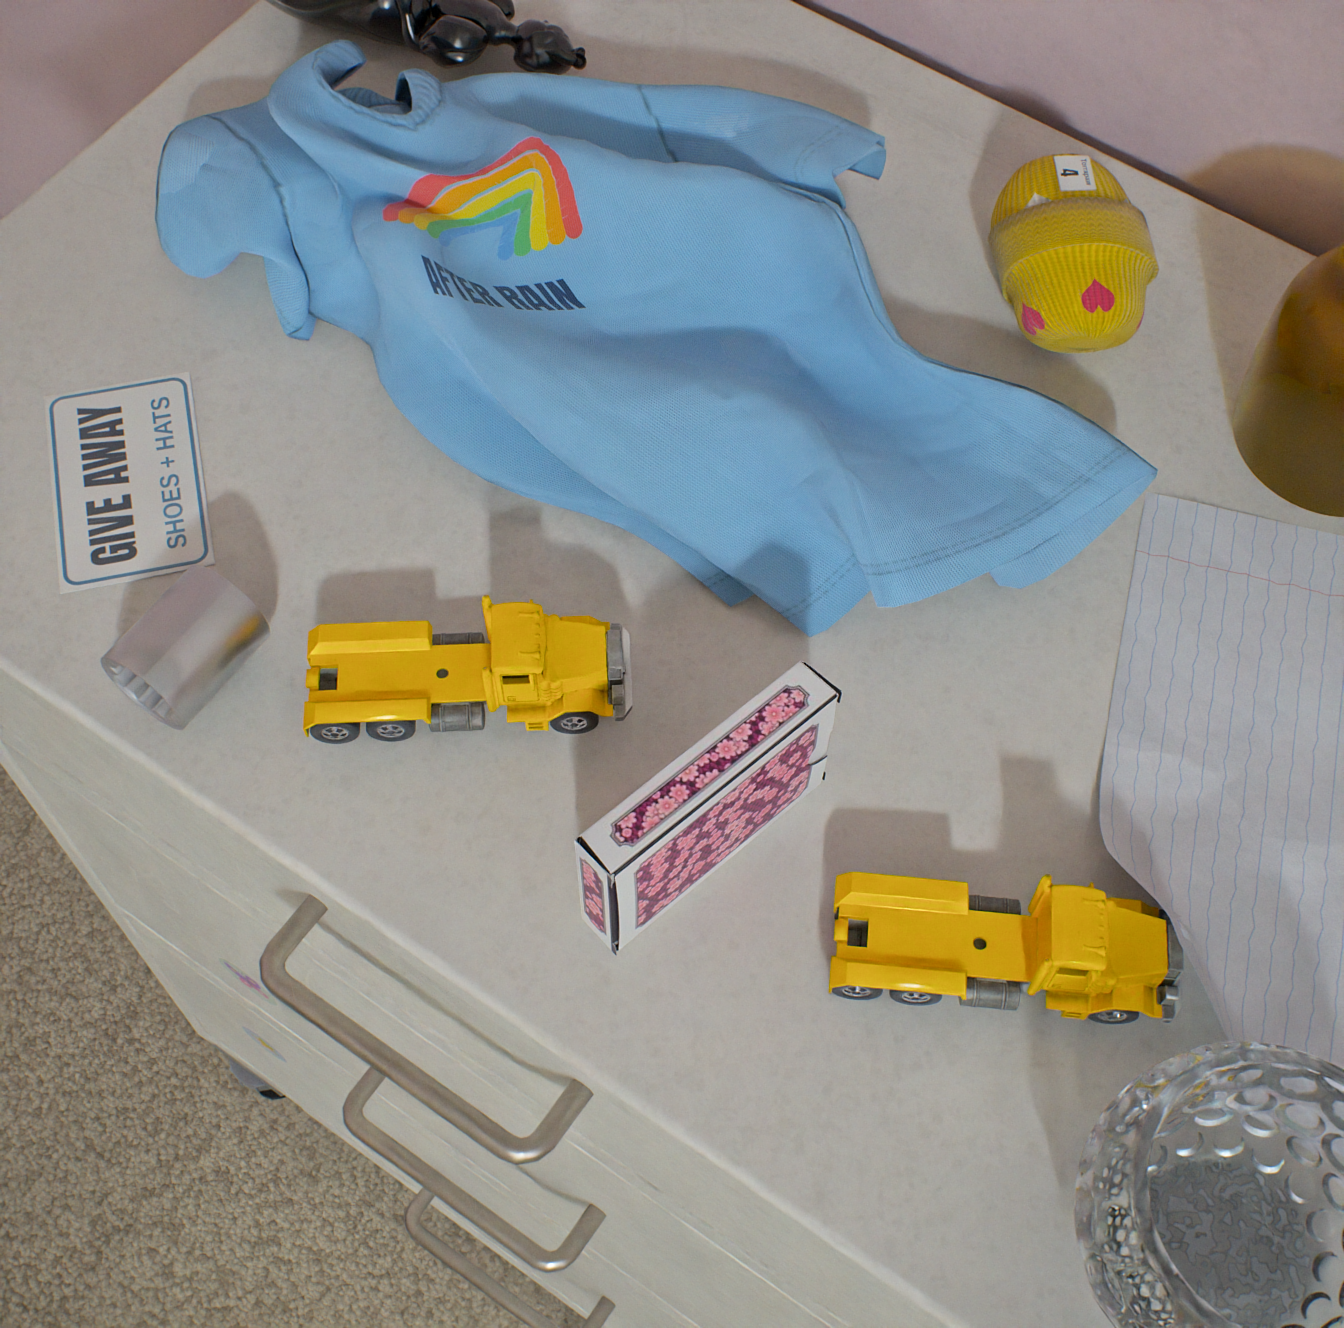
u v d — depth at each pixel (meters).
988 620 0.654
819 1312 0.733
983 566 0.634
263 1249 1.332
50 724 0.762
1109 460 0.642
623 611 0.653
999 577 0.657
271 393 0.697
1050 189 0.696
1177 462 0.690
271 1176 1.357
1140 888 0.605
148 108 0.768
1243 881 0.607
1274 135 0.738
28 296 0.717
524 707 0.614
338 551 0.663
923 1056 0.576
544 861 0.605
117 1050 1.401
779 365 0.690
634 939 0.593
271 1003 0.985
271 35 0.790
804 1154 0.560
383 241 0.661
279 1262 1.327
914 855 0.609
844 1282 0.664
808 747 0.578
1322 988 0.589
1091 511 0.662
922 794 0.620
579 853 0.544
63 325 0.711
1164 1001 0.566
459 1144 0.968
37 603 0.649
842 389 0.690
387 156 0.685
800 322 0.700
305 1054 1.060
